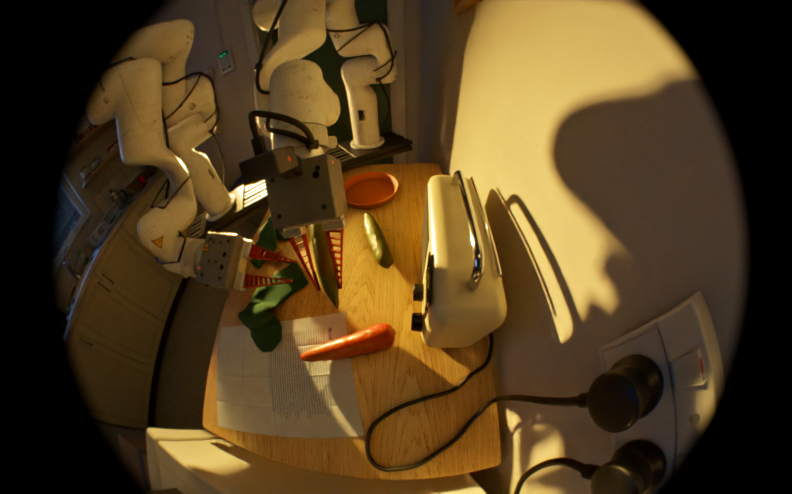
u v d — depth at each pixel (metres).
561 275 0.158
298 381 0.260
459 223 0.244
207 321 0.997
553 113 0.131
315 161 0.198
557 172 0.150
